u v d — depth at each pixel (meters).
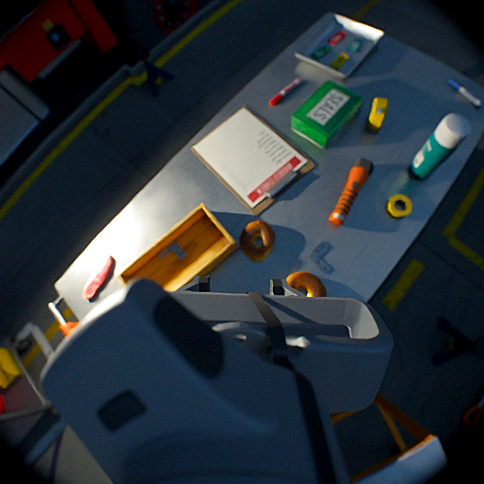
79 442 1.393
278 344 0.144
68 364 0.089
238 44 2.068
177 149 1.855
